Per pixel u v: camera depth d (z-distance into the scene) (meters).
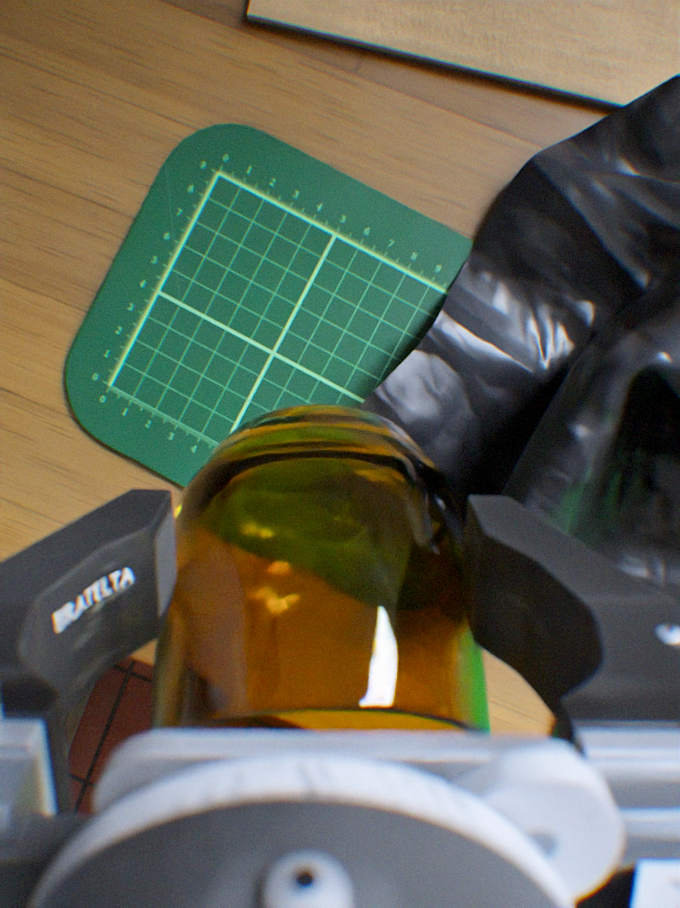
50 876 0.068
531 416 0.277
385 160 0.284
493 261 0.277
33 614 0.119
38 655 0.122
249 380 0.287
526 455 0.234
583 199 0.258
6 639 0.110
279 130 0.285
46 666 0.125
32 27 0.289
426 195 0.283
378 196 0.282
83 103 0.289
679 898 0.081
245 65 0.285
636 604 0.125
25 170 0.291
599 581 0.132
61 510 0.296
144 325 0.289
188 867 0.057
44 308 0.293
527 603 0.143
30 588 0.124
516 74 0.275
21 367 0.295
